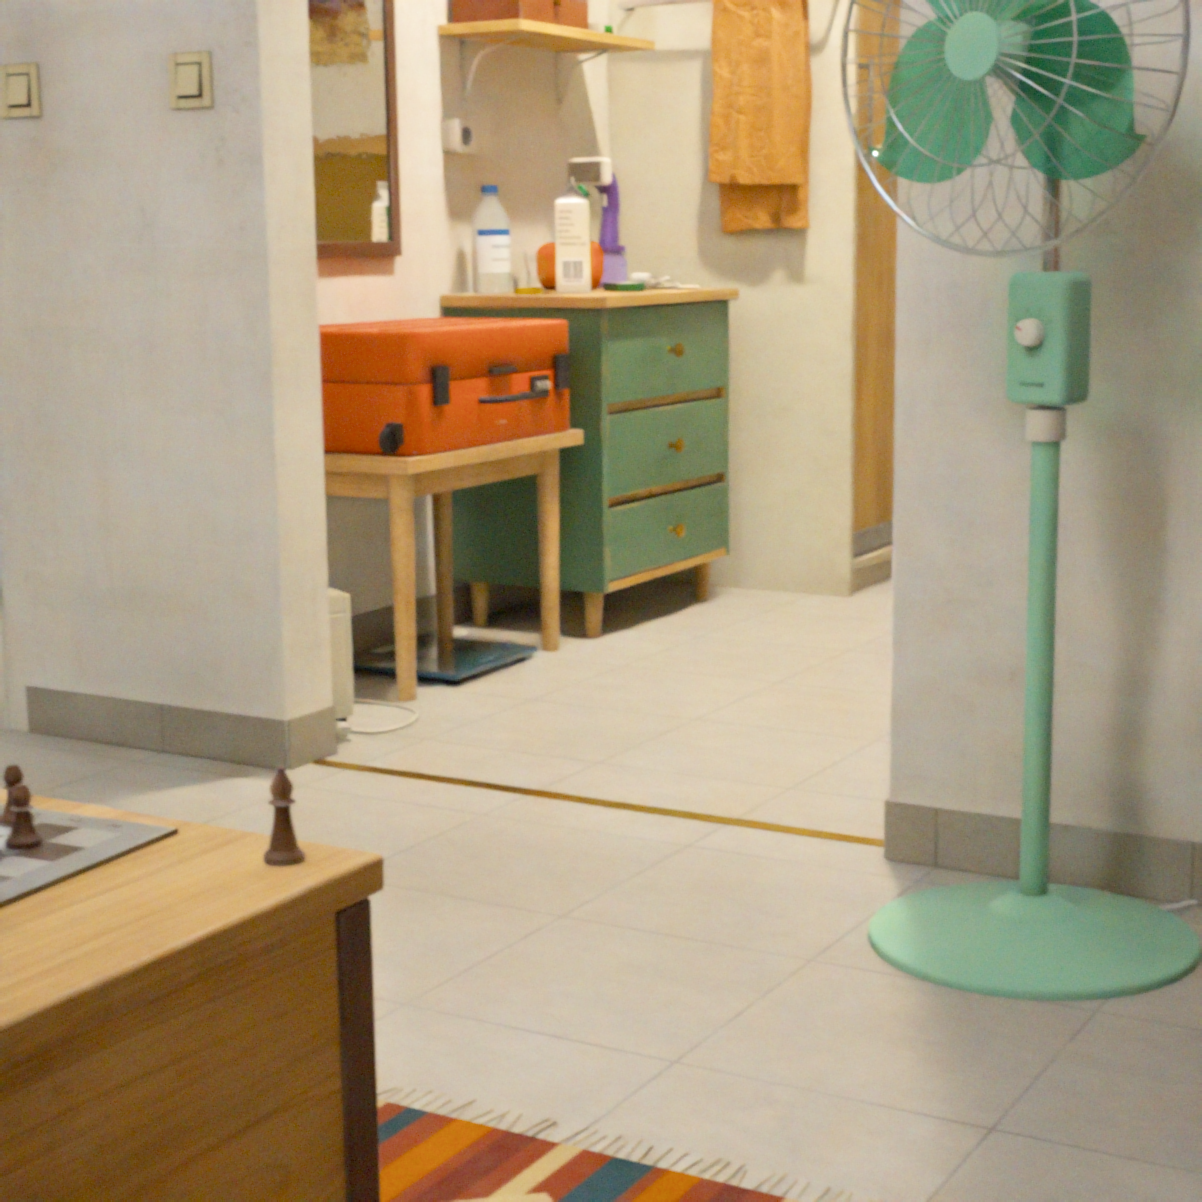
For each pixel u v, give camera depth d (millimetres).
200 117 3067
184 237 3119
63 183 3223
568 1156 1826
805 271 4584
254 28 2992
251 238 3056
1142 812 2519
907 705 2651
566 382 3940
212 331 3122
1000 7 2067
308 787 3084
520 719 3507
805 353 4615
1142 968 2243
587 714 3539
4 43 3237
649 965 2315
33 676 3431
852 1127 1889
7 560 3417
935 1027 2125
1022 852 2357
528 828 2858
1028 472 2521
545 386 3868
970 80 2099
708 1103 1944
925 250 2541
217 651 3220
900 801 2678
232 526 3164
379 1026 2143
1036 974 2224
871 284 4674
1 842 1315
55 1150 1075
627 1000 2209
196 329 3137
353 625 4048
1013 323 2251
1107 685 2515
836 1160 1822
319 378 3178
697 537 4499
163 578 3252
